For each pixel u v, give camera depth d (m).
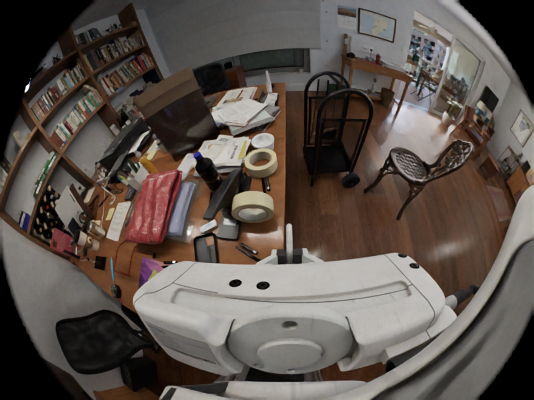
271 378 0.561
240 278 0.098
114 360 0.215
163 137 0.546
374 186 1.191
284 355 0.053
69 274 0.368
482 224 0.864
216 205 0.365
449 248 0.910
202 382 0.682
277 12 1.054
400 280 0.073
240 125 0.658
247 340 0.056
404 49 1.100
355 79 1.976
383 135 1.639
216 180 0.502
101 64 0.441
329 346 0.054
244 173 0.511
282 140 0.633
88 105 0.549
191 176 0.604
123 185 0.684
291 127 1.817
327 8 0.899
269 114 0.688
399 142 1.567
